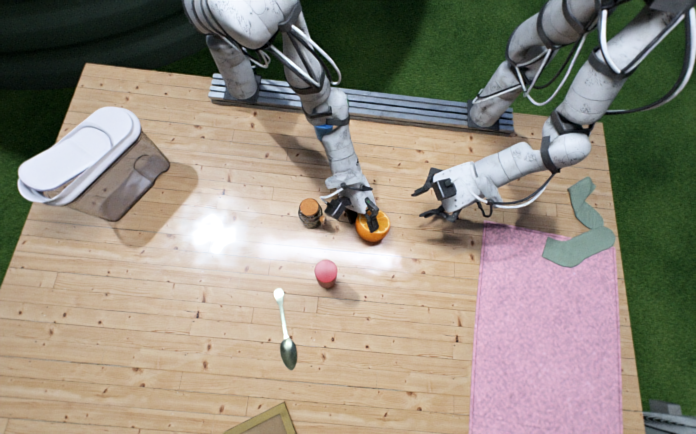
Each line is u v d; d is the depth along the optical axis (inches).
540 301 38.31
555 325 37.66
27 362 33.66
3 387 32.94
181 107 42.59
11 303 35.08
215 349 35.03
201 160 40.77
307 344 35.70
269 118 42.91
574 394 35.76
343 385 34.81
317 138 42.53
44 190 28.38
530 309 37.99
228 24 17.33
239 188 40.07
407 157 42.55
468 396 35.23
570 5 21.44
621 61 19.74
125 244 37.45
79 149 30.75
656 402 62.91
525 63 30.49
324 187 40.75
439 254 39.29
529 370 36.17
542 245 40.20
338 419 33.91
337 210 33.28
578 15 21.16
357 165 32.65
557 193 42.41
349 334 36.23
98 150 31.02
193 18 28.61
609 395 35.95
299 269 37.84
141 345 34.71
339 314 36.75
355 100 42.64
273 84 42.55
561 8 22.46
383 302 37.39
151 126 41.62
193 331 35.38
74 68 71.30
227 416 33.40
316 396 34.37
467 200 30.42
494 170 28.27
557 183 42.80
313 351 35.54
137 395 33.44
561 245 40.08
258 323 35.99
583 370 36.50
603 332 37.77
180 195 39.39
